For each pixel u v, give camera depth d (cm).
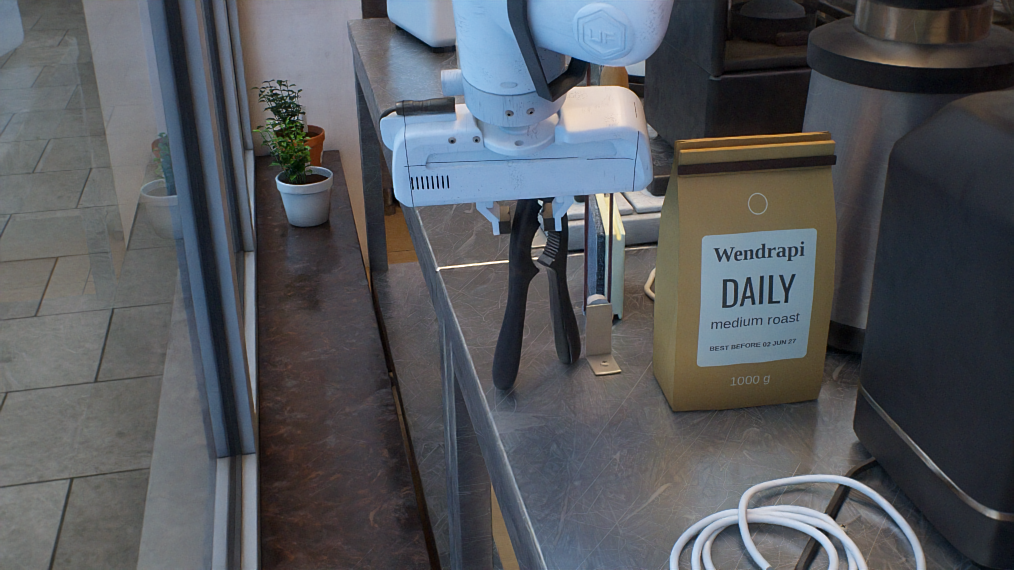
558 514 82.0
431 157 85.2
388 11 220.6
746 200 88.2
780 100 136.4
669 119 149.6
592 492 84.3
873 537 79.1
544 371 100.7
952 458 75.1
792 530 79.9
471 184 87.0
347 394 192.5
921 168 75.5
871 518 81.0
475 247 125.7
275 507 164.2
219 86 221.3
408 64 198.1
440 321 126.6
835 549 78.0
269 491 167.8
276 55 295.9
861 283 98.4
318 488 168.3
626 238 124.7
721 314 90.0
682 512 82.0
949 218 72.5
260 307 222.9
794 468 86.7
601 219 108.4
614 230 106.3
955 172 72.4
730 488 84.5
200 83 145.1
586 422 93.0
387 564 152.4
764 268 89.3
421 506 223.2
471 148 84.3
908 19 91.9
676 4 142.5
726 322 90.4
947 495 76.2
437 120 84.0
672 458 88.2
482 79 78.0
